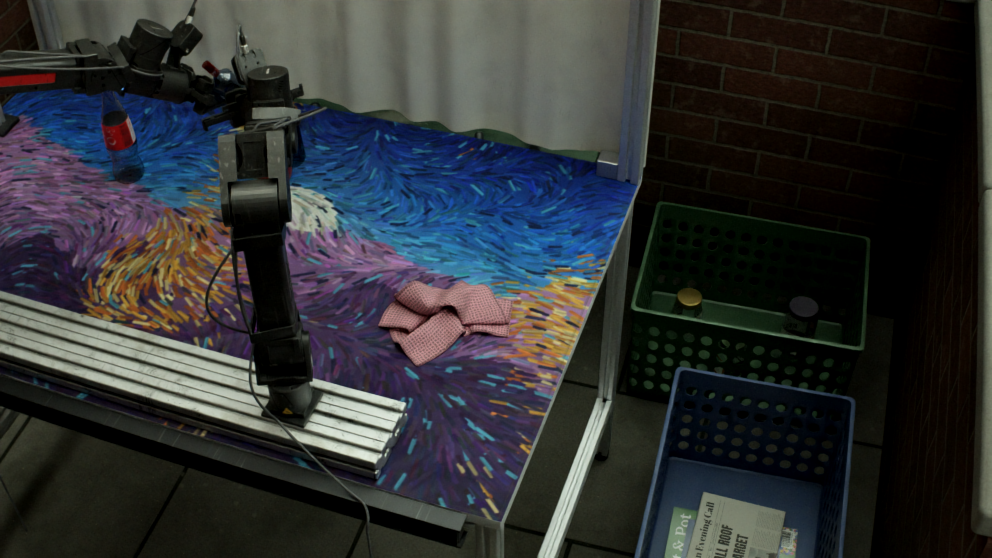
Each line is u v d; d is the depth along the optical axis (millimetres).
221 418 1773
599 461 2796
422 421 1825
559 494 2728
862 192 2897
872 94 2707
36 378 1877
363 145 2311
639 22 2006
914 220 2906
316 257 2085
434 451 1784
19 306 1947
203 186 2223
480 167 2263
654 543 2627
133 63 1842
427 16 2202
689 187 3041
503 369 1902
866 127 2771
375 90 2360
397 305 1985
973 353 1889
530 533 2651
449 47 2215
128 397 1831
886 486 2591
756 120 2849
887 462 2663
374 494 1730
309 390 1764
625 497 2722
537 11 2108
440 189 2217
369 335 1953
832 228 2996
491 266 2070
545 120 2263
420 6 2187
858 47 2638
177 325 1965
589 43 2134
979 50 2261
